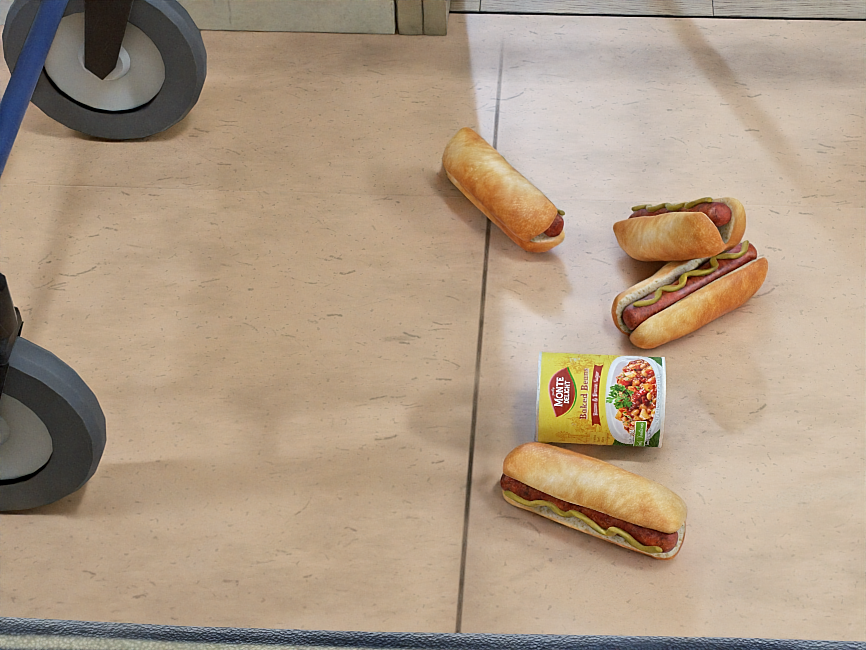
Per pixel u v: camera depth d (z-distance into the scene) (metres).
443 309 1.536
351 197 1.647
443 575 1.330
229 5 1.819
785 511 1.365
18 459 1.343
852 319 1.513
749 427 1.428
